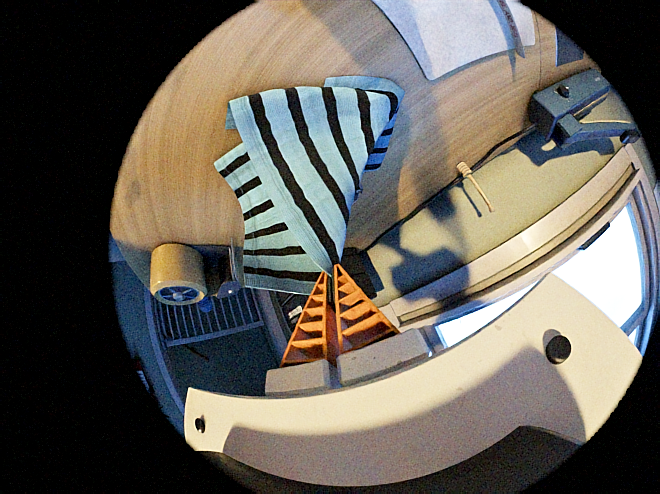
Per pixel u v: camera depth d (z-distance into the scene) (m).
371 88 0.099
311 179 0.105
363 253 0.564
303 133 0.096
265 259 0.094
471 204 0.370
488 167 0.336
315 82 0.077
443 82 0.110
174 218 0.078
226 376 0.919
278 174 0.093
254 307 1.683
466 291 0.388
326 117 0.097
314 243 0.100
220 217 0.132
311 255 0.095
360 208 0.288
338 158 0.117
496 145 0.253
